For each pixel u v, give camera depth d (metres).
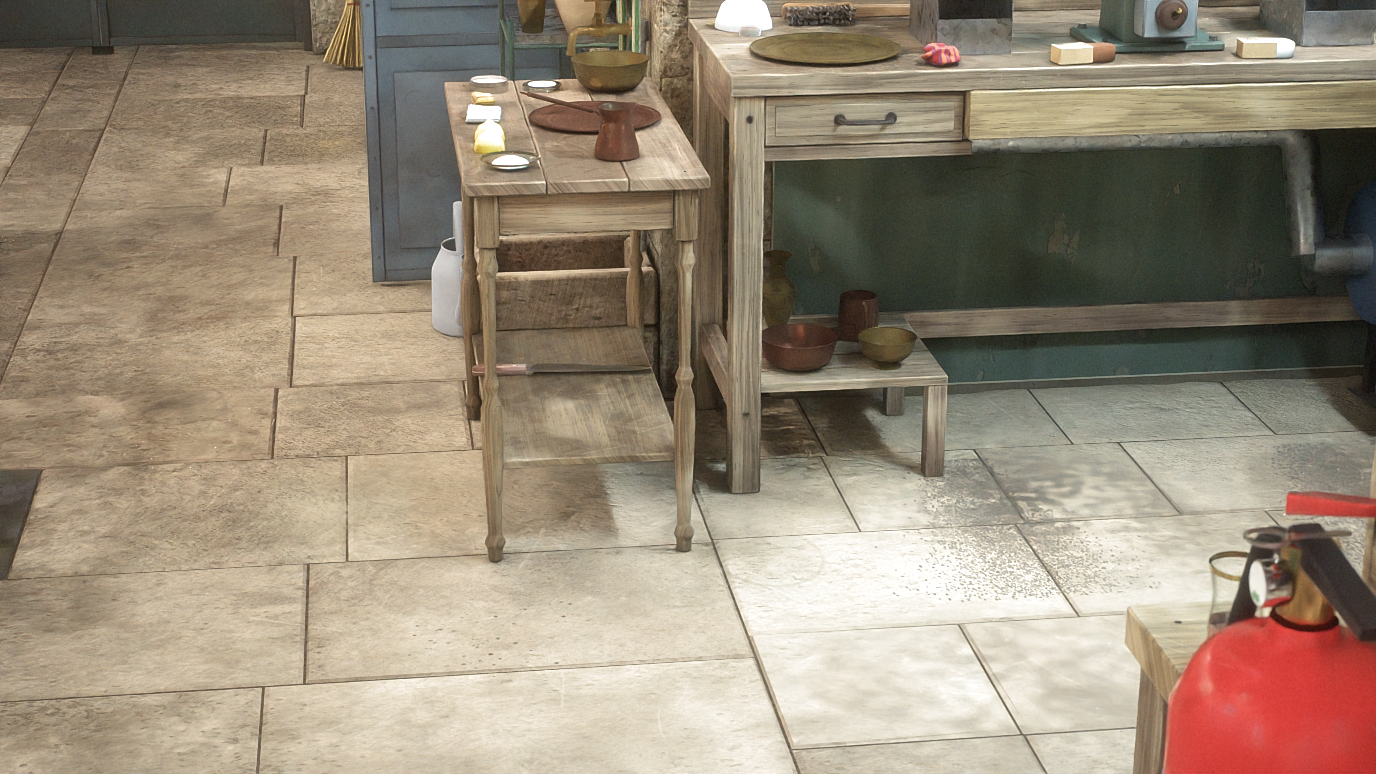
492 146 4.346
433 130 5.974
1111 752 3.729
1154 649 2.127
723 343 5.025
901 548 4.493
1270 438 5.061
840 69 4.499
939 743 3.755
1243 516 4.649
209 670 3.993
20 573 4.371
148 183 7.085
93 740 3.756
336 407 5.228
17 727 3.797
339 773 3.657
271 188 7.034
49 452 4.960
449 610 4.223
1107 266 5.324
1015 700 3.898
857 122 4.487
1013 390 5.347
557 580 4.349
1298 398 5.304
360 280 6.143
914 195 5.204
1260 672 1.343
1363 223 5.116
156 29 8.894
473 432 5.085
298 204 6.860
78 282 6.118
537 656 4.048
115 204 6.855
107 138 7.629
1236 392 5.345
